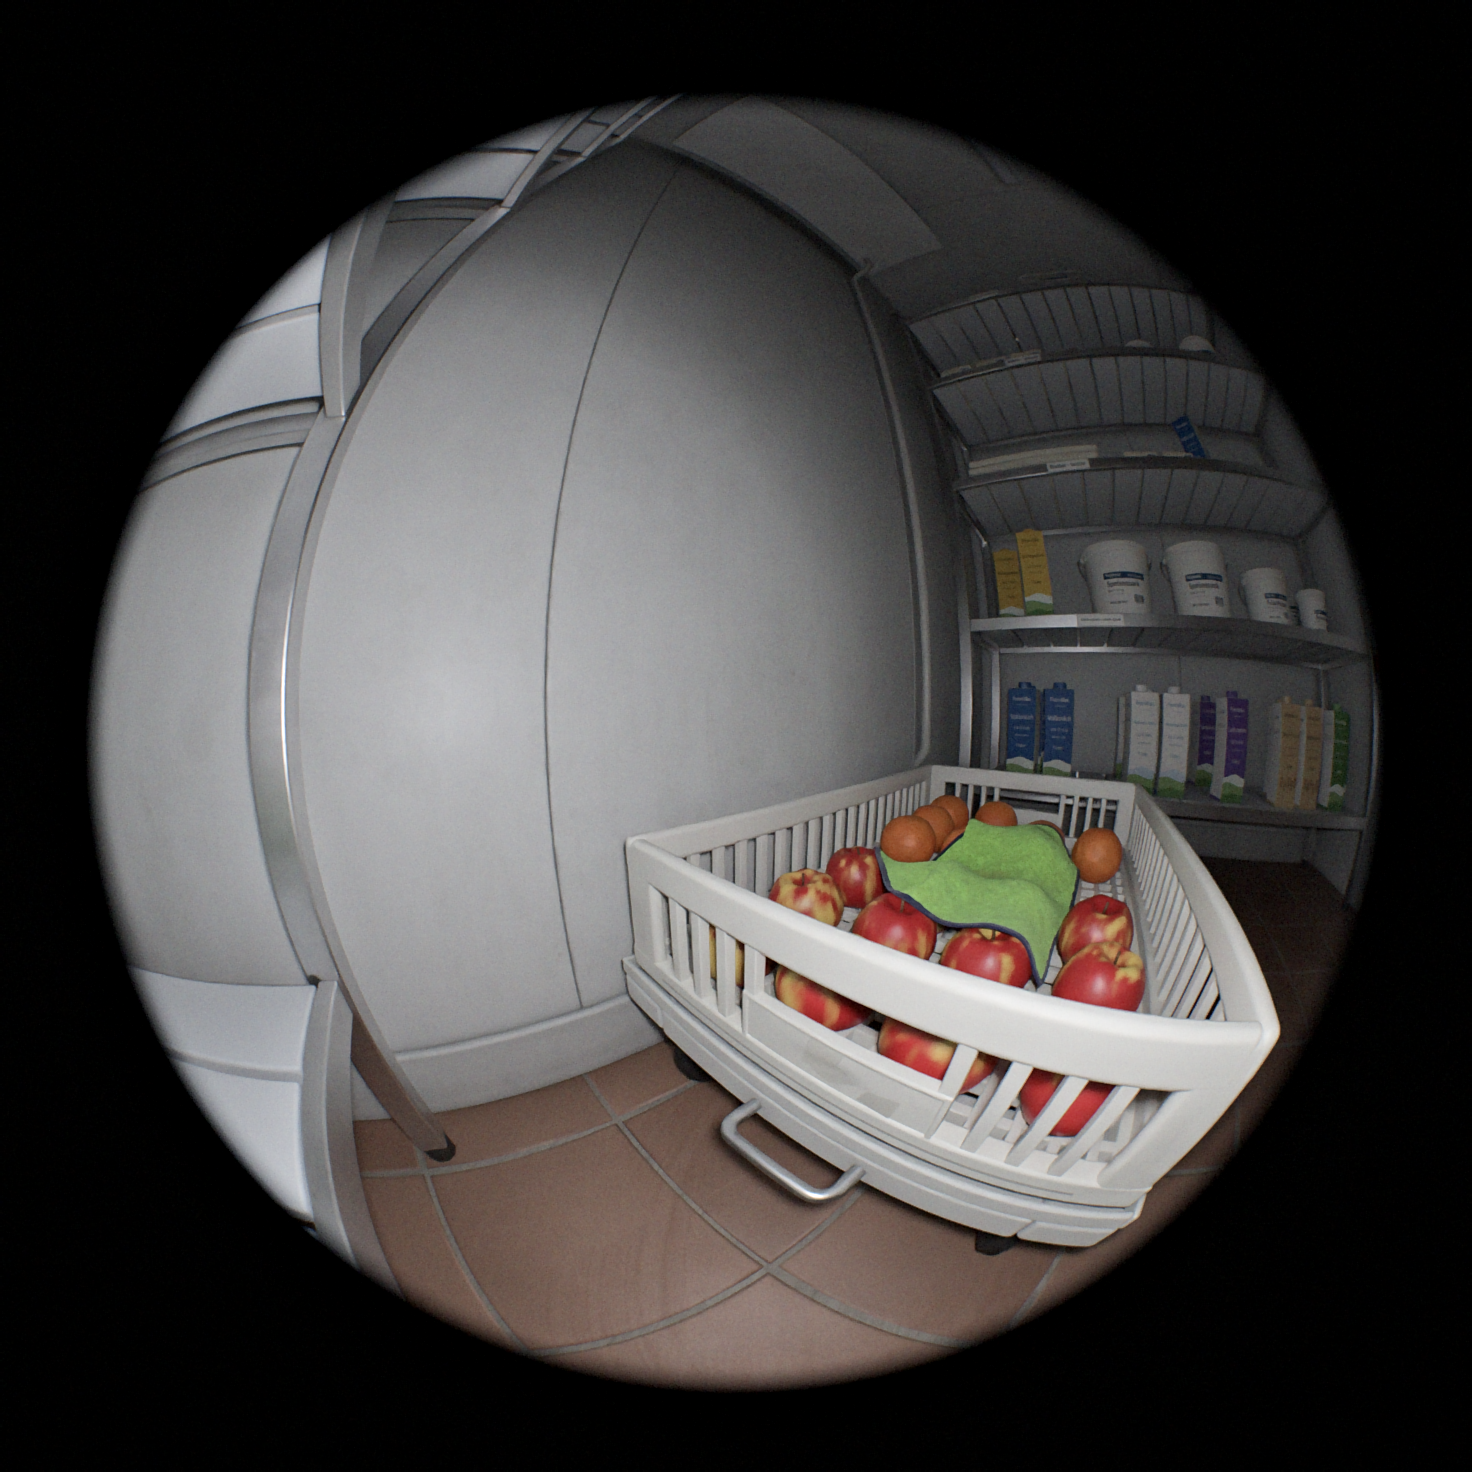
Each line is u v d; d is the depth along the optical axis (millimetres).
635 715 350
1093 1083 76
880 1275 72
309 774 167
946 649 880
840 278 613
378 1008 185
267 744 109
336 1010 107
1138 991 119
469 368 191
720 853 348
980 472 757
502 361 209
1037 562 686
